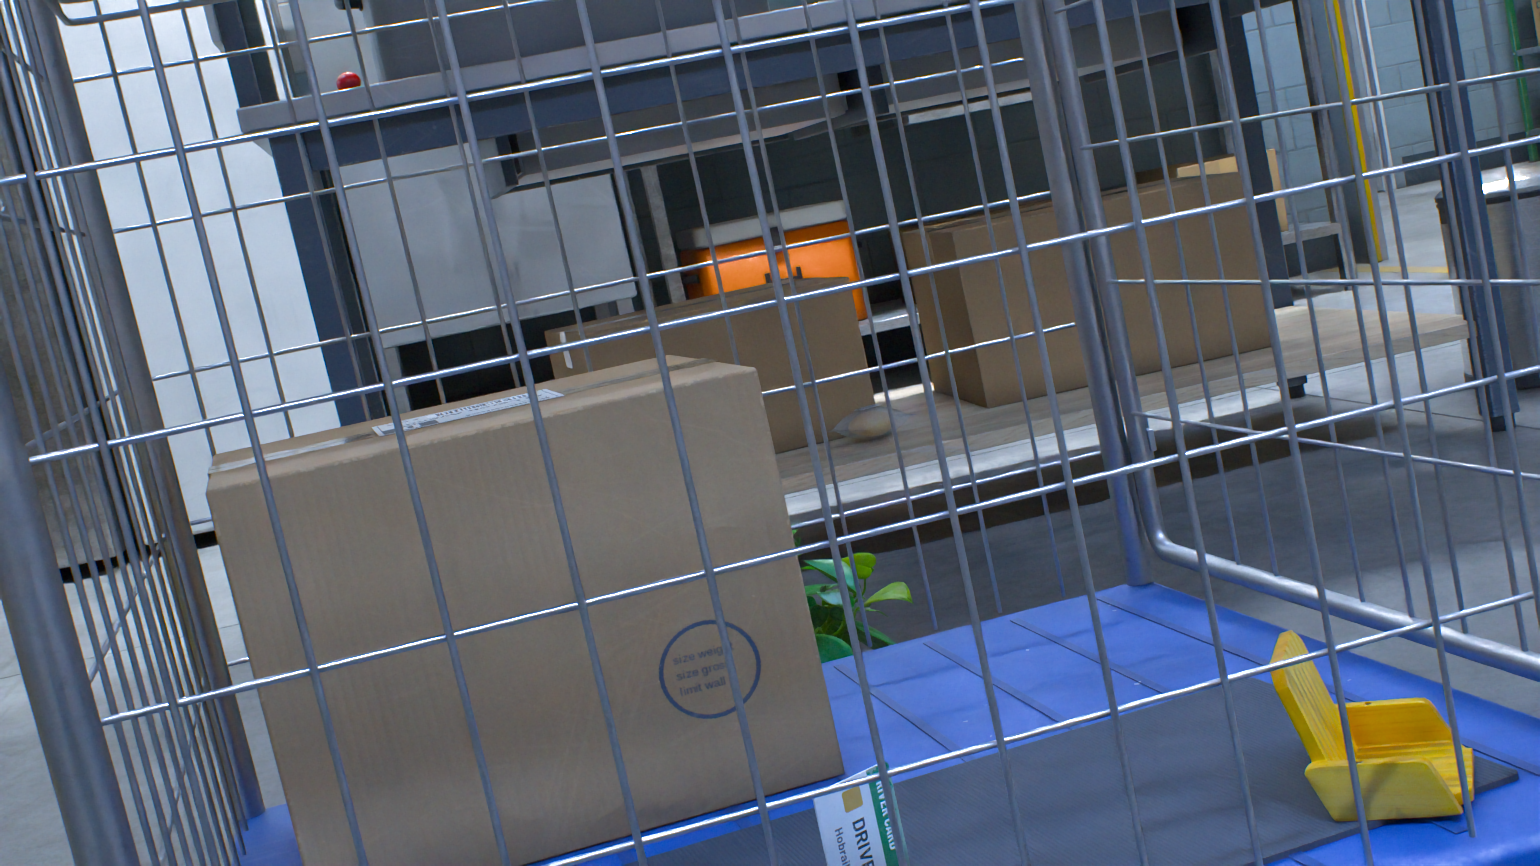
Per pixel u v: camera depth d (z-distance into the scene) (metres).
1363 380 3.631
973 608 0.887
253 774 1.469
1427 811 1.004
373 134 2.533
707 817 1.250
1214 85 5.658
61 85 1.388
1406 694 1.218
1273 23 5.750
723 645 0.858
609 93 2.590
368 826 1.194
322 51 4.481
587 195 4.637
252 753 2.443
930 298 3.196
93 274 1.406
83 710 0.784
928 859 1.087
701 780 1.252
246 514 1.159
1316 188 0.918
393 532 1.185
